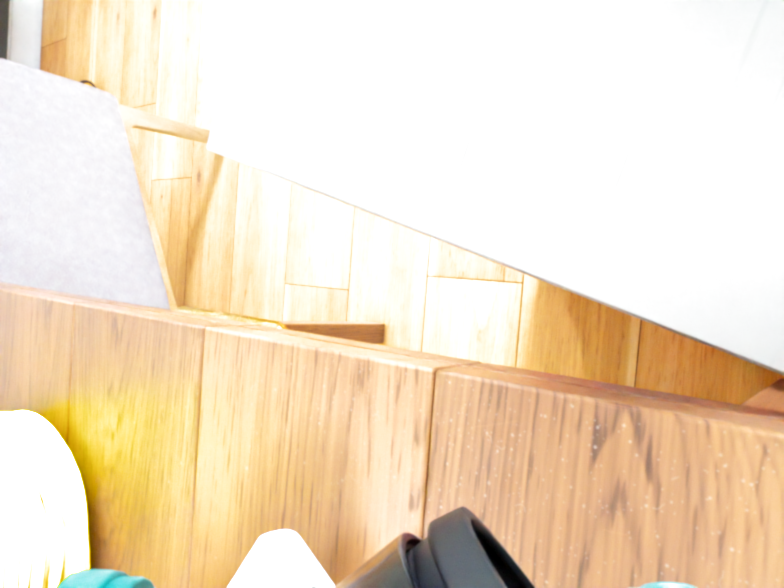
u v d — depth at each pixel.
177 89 1.670
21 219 1.011
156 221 1.729
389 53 0.360
